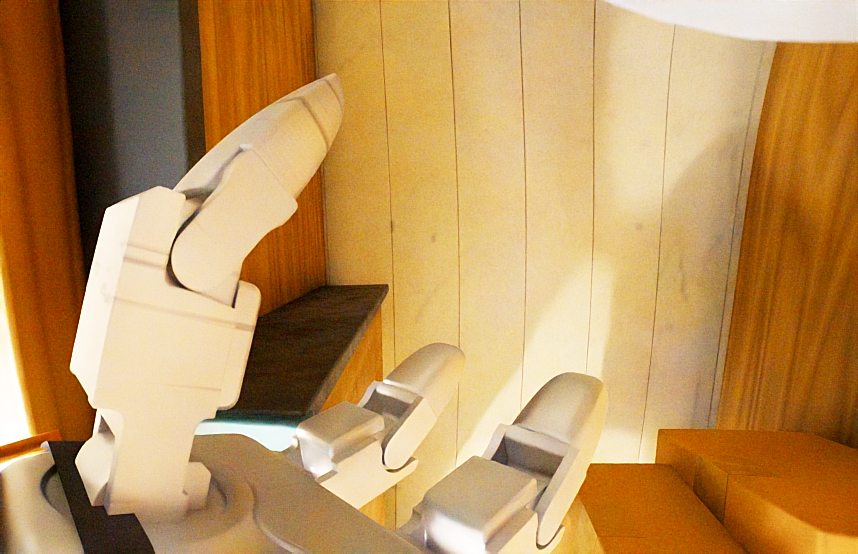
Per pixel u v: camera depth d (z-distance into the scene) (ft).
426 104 2.212
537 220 2.208
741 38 1.862
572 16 1.976
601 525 1.371
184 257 0.234
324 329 1.171
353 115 2.300
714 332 2.115
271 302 1.550
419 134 2.250
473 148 2.207
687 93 1.939
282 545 0.256
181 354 0.241
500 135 2.166
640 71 1.961
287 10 1.736
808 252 1.604
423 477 2.617
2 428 0.569
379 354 1.946
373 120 2.285
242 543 0.245
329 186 2.403
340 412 0.521
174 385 0.242
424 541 0.375
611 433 2.330
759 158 1.814
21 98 0.533
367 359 1.514
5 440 0.572
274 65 1.575
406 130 2.260
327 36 2.241
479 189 2.242
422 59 2.168
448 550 0.355
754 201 1.840
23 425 0.558
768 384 1.778
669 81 1.946
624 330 2.214
